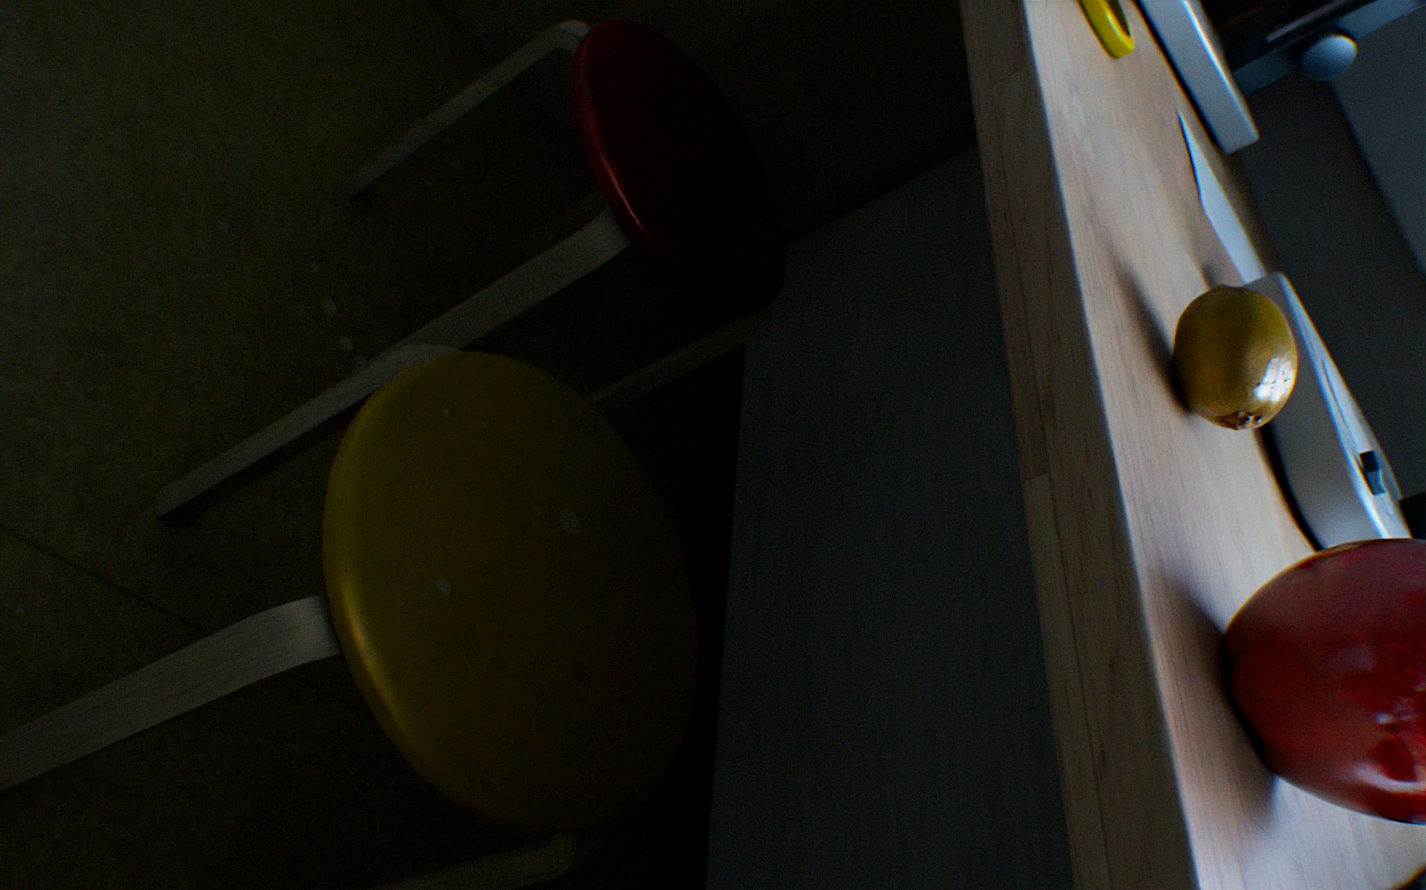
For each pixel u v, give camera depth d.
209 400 0.976
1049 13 0.545
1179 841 0.263
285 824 0.889
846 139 1.554
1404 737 0.294
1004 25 0.498
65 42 0.994
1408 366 0.977
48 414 0.860
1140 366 0.411
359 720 0.977
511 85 1.525
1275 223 1.152
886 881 1.018
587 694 0.696
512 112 1.504
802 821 1.111
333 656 0.596
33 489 0.831
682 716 0.760
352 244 1.180
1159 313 0.482
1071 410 0.354
